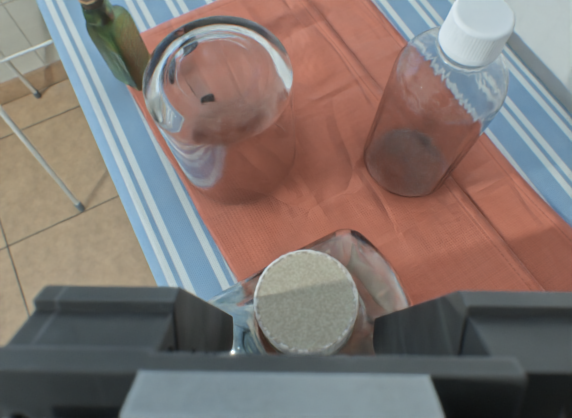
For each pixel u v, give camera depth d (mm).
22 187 1321
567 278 309
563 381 73
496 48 220
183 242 324
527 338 79
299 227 324
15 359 69
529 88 369
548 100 365
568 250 316
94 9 300
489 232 320
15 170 1342
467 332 85
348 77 371
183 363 68
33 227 1274
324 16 398
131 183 342
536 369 72
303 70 373
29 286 1212
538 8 377
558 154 347
